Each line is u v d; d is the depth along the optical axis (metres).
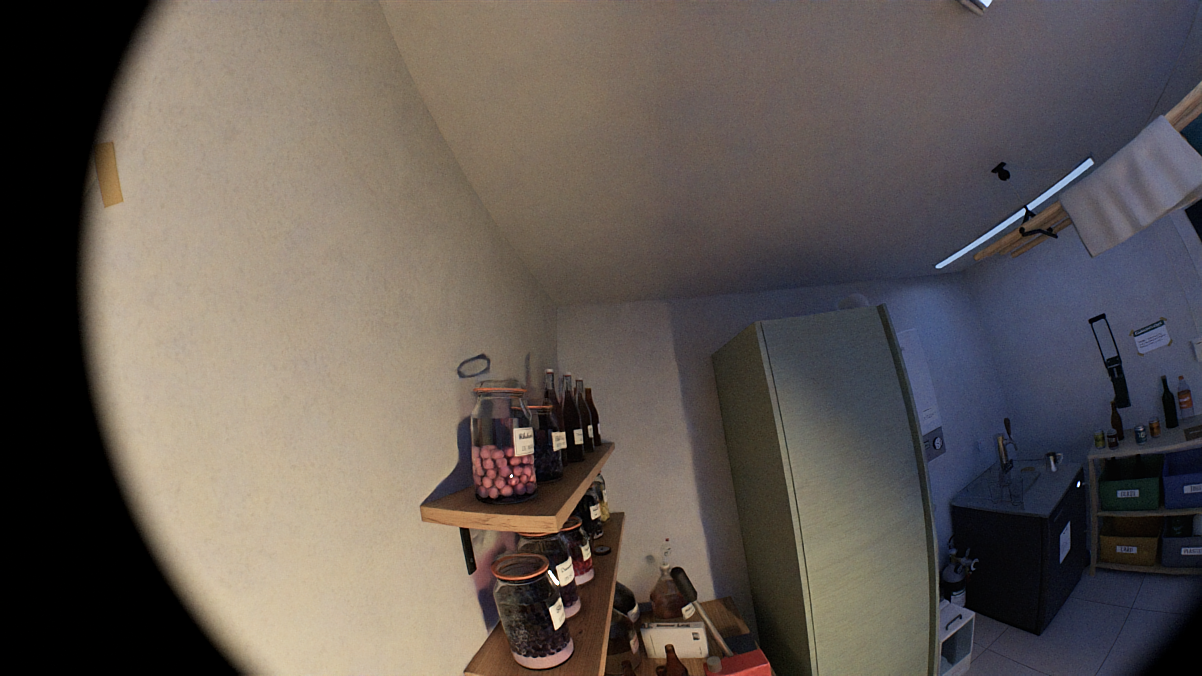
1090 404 0.868
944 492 1.190
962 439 1.356
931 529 0.622
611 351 1.339
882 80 0.473
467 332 0.548
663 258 1.089
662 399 1.280
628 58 0.407
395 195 0.331
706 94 0.497
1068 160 0.680
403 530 0.216
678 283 1.330
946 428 1.381
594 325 1.380
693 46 0.403
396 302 0.334
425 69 0.315
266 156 0.109
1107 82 0.309
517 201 0.676
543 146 0.542
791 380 0.806
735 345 1.048
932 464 1.269
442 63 0.319
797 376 0.814
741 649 0.509
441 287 0.465
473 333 0.574
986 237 1.265
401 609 0.134
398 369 0.317
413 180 0.373
